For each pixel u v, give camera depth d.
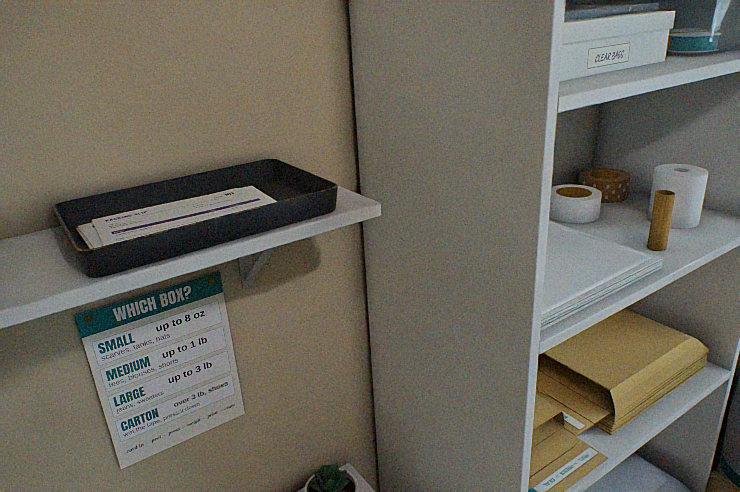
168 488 0.957
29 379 0.775
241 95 0.826
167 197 0.788
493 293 0.766
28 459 0.807
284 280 0.965
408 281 0.933
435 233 0.837
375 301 1.043
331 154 0.944
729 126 1.078
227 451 1.005
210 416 0.958
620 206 1.190
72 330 0.789
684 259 0.947
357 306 1.078
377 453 1.215
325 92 0.903
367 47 0.853
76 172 0.732
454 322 0.858
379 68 0.843
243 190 0.801
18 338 0.752
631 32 0.772
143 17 0.723
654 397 1.110
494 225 0.729
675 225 1.063
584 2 1.157
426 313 0.914
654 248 0.983
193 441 0.958
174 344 0.880
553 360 1.191
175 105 0.777
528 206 0.673
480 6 0.652
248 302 0.938
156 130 0.773
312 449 1.123
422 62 0.760
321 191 0.700
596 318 0.809
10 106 0.670
